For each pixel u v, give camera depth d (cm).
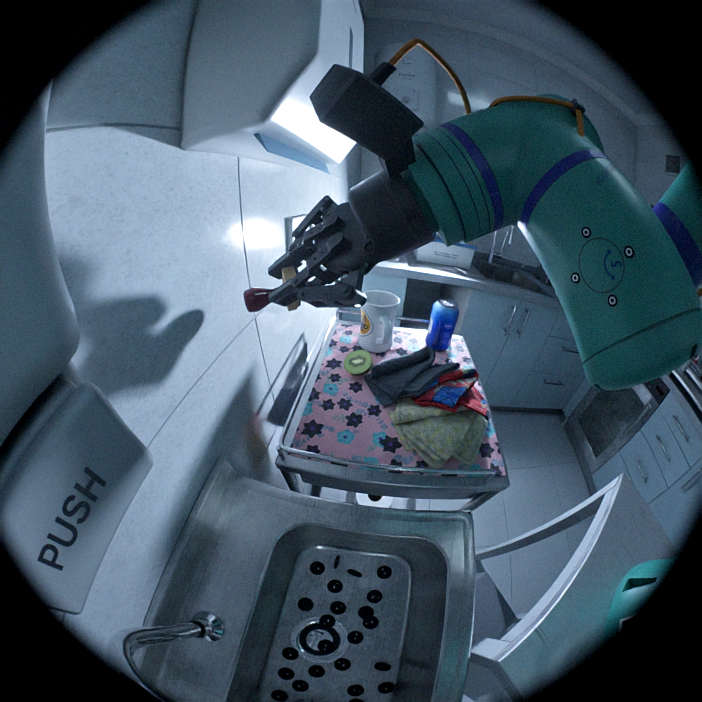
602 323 6.8
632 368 5.0
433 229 16.1
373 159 112.8
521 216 11.2
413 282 155.9
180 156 12.6
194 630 7.4
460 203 12.0
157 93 6.6
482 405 32.9
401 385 39.7
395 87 62.5
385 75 6.9
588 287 7.3
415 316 170.6
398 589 22.8
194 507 19.5
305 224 22.2
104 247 9.1
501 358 111.8
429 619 14.3
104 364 10.6
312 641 15.0
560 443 109.8
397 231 15.5
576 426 103.2
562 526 27.9
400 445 34.0
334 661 12.1
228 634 9.8
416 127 7.9
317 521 24.0
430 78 57.2
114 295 10.9
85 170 5.2
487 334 105.8
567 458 98.9
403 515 24.5
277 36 5.8
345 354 52.9
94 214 7.4
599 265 6.3
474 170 10.3
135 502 11.8
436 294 157.3
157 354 16.1
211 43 5.4
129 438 5.7
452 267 104.0
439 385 38.0
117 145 6.5
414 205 13.9
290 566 24.8
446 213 13.0
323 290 18.9
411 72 54.9
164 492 15.7
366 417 38.6
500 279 126.6
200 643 7.5
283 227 37.5
